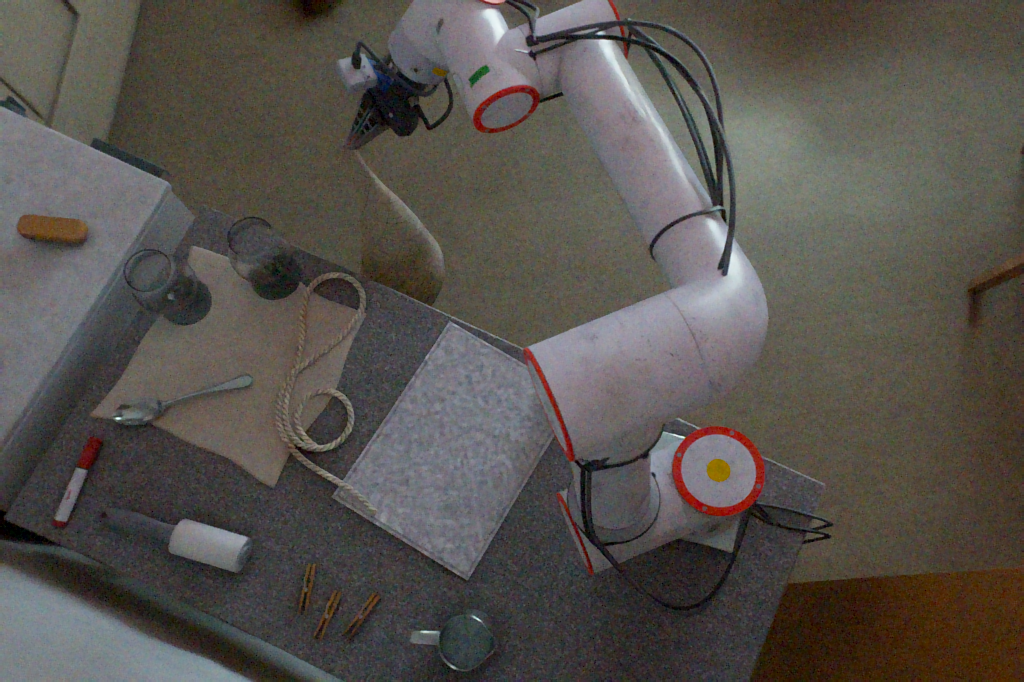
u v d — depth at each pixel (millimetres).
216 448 1489
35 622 1214
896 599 1289
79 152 1604
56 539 1461
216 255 1567
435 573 1438
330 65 2592
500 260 2450
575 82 1037
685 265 923
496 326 2407
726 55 2581
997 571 1047
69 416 1626
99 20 2439
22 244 1566
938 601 1157
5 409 1501
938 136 2512
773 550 1440
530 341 2396
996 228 2448
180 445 1493
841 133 2520
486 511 1455
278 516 1463
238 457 1485
